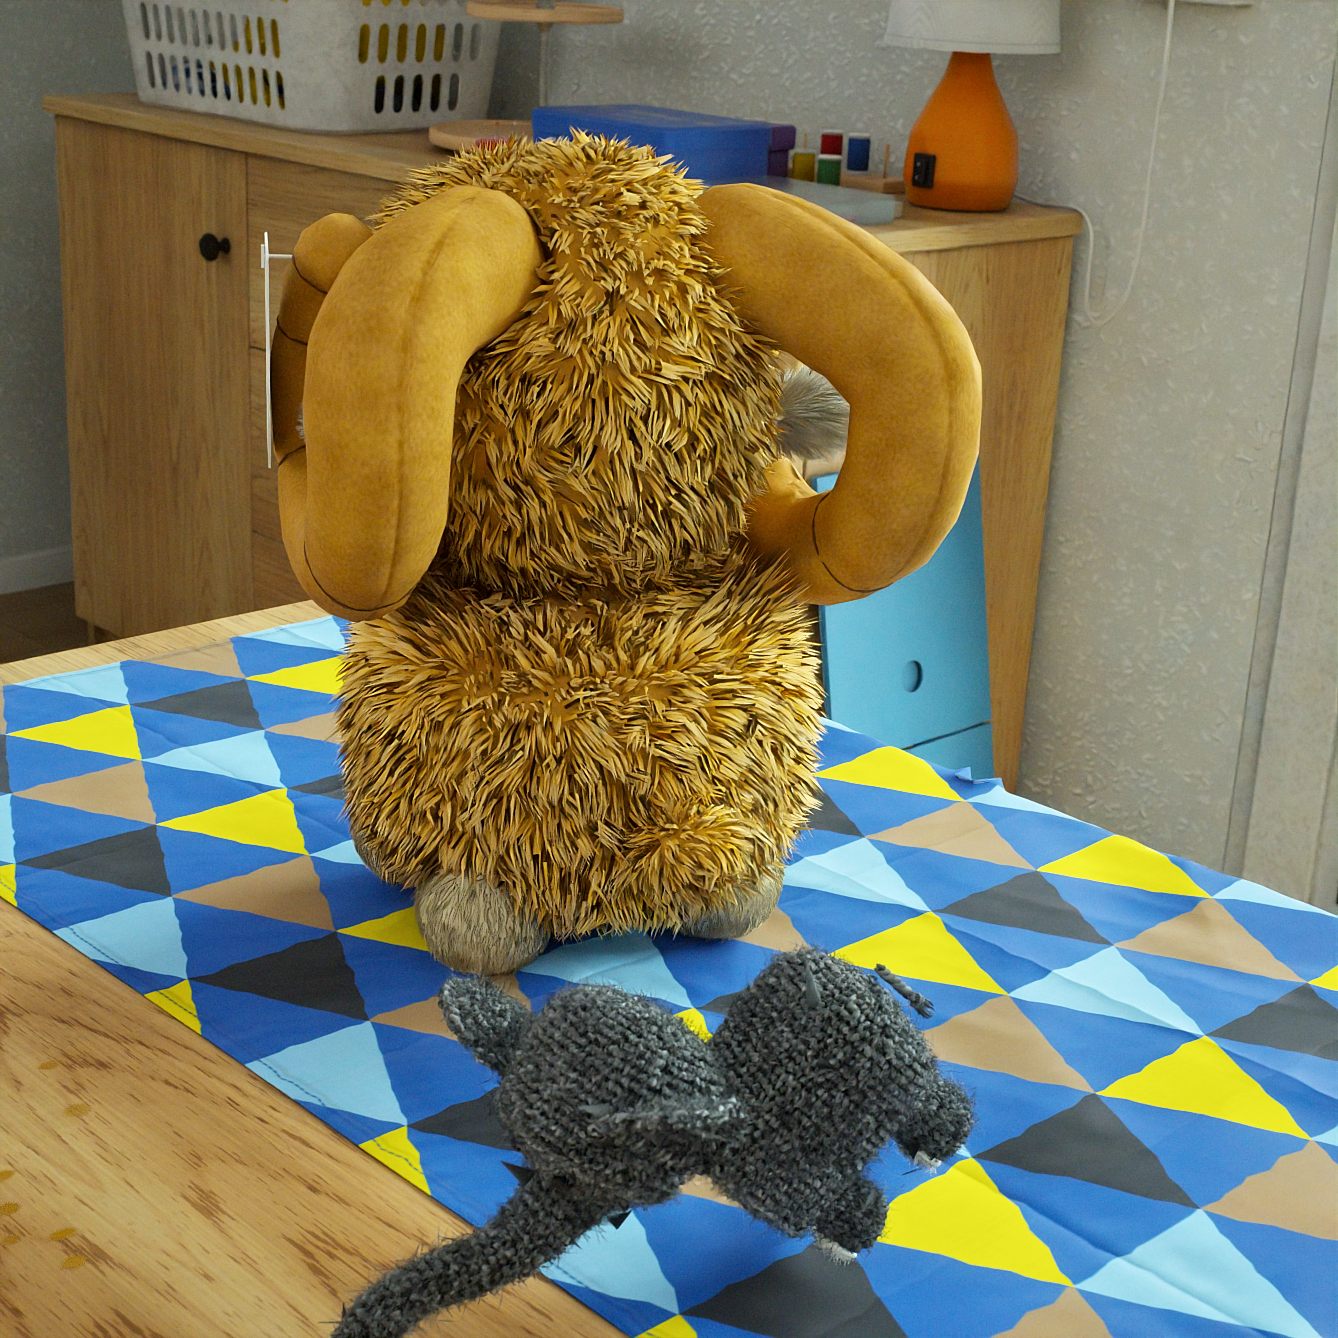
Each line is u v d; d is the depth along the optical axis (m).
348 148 2.561
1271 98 2.156
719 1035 0.585
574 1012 0.550
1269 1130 0.673
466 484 0.707
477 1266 0.544
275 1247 0.595
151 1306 0.568
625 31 2.783
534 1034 0.558
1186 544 2.326
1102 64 2.287
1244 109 2.179
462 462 0.706
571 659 0.720
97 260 2.986
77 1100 0.661
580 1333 0.565
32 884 0.796
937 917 0.804
